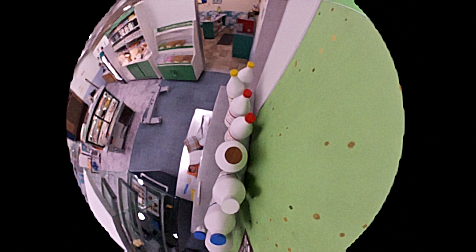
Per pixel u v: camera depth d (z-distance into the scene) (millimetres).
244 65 2776
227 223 186
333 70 81
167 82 2330
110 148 1025
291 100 203
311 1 59
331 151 80
